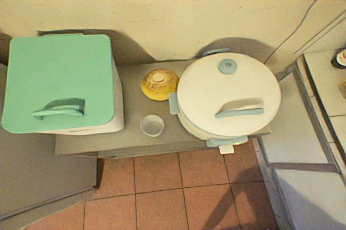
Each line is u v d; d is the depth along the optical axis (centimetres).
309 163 89.2
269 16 60.2
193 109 47.9
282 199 116.9
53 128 43.2
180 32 61.7
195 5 52.4
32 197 70.2
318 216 93.3
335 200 82.7
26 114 44.0
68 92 45.7
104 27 56.6
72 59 48.3
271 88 49.2
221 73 49.5
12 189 62.6
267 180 125.9
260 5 55.5
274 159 115.4
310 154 87.7
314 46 79.2
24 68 47.4
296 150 95.8
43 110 40.6
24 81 46.4
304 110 87.1
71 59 48.3
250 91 48.0
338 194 80.7
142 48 67.7
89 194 114.4
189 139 66.3
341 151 72.7
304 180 97.1
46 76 46.8
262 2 54.7
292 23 64.9
